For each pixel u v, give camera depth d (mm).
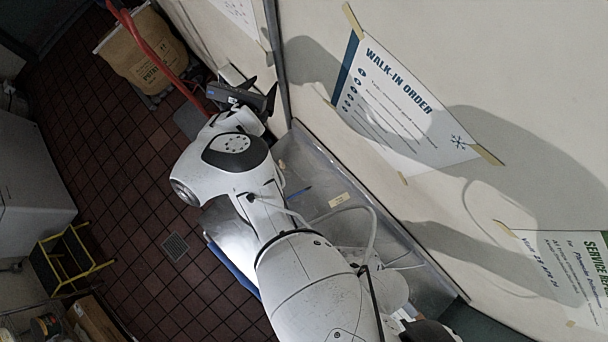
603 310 209
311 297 244
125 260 1764
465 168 338
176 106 1926
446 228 557
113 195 1827
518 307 500
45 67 1980
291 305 245
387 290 549
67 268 1733
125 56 1293
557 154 187
